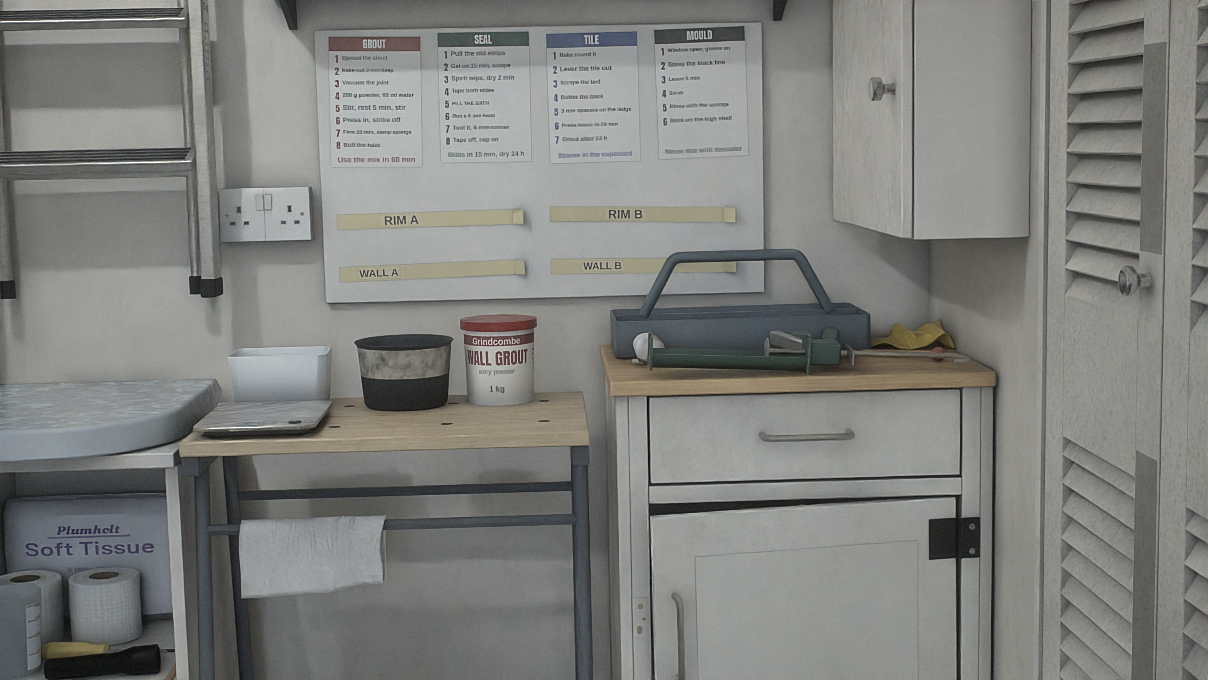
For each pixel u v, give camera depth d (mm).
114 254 2695
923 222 2168
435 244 2702
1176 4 1654
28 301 2699
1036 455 2158
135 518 2613
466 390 2747
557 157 2691
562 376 2750
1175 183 1669
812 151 2720
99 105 2664
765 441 2319
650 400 2335
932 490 2369
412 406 2462
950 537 2375
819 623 2359
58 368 2715
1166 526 1718
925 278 2754
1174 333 1682
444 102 2672
